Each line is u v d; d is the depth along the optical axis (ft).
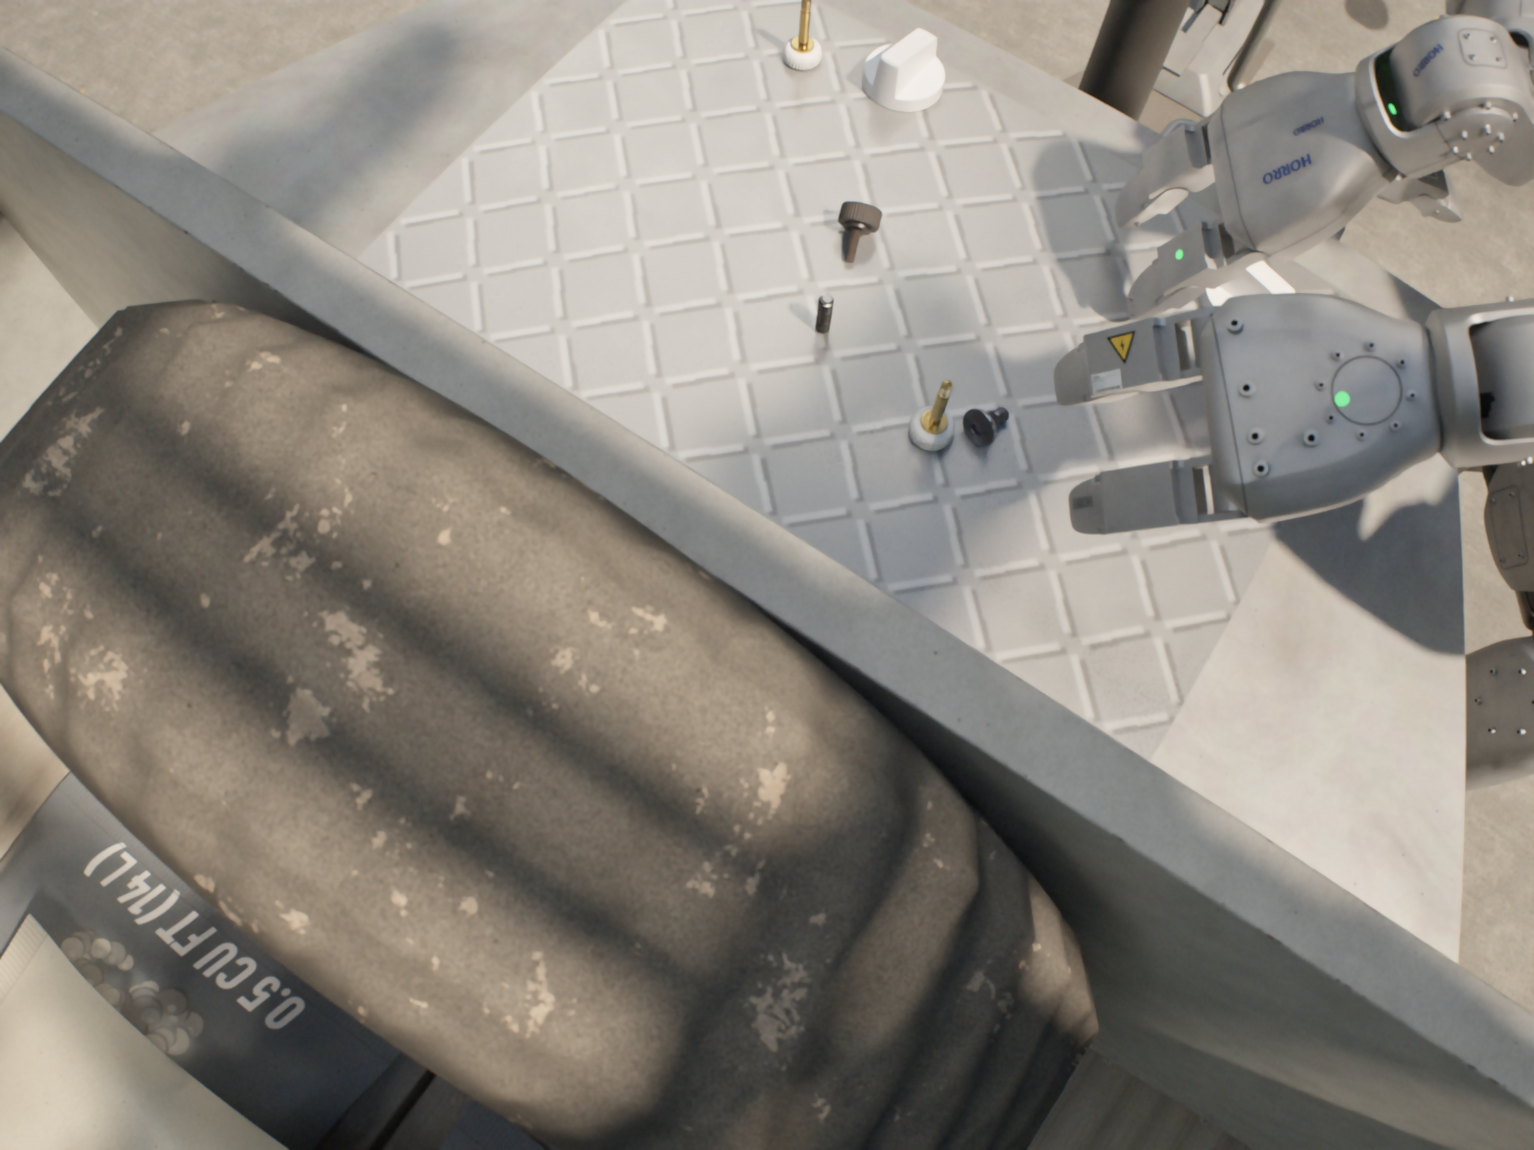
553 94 2.187
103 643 1.026
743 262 2.069
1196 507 1.443
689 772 1.066
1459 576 1.928
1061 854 1.430
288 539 1.049
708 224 2.094
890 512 1.921
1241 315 1.354
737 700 1.084
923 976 1.153
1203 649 1.865
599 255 2.064
